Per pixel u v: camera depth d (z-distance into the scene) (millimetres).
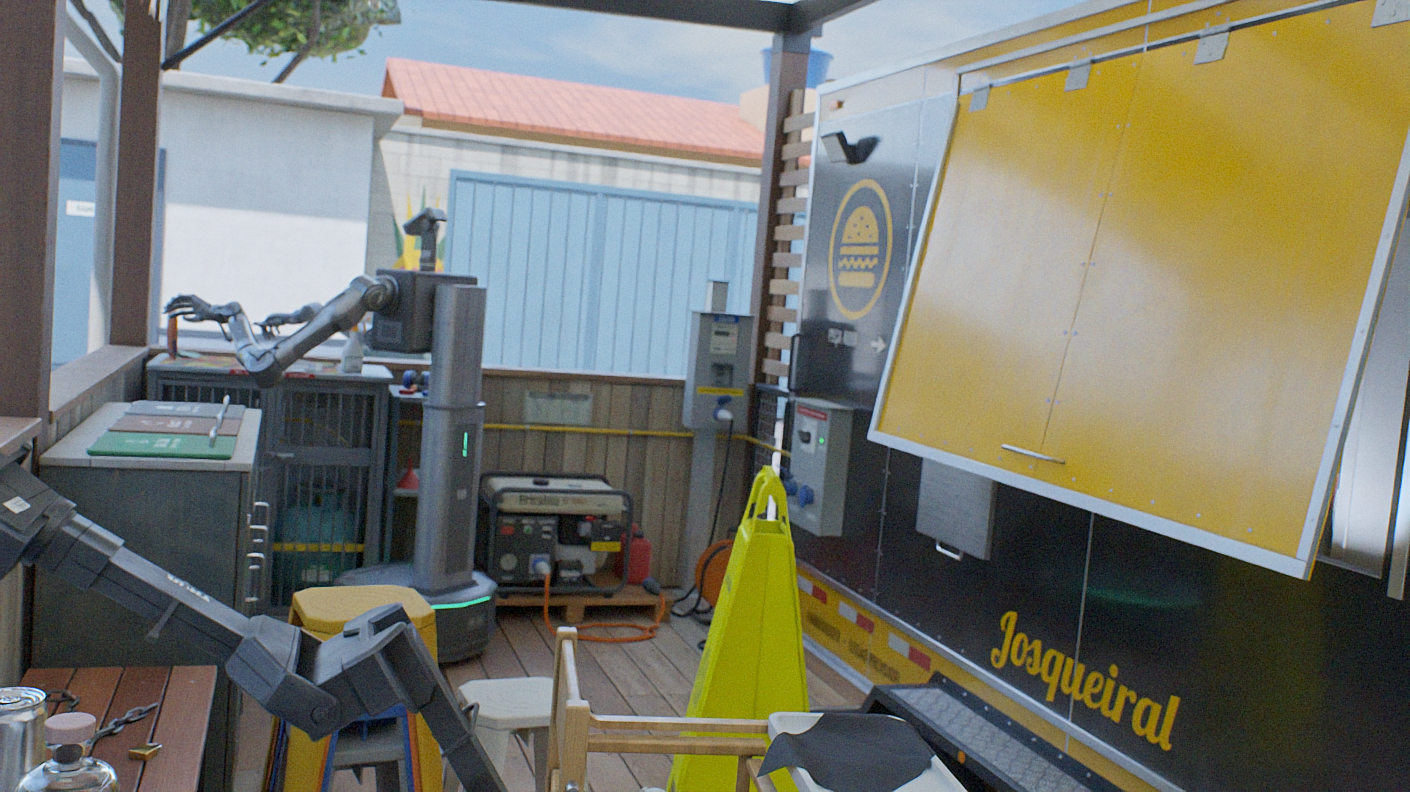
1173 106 3088
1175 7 3130
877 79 4749
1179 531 2714
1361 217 2464
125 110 4829
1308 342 2518
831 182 5102
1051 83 3634
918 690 3971
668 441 5710
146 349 4874
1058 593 3481
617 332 12868
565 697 1641
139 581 770
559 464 5553
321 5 13968
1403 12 2478
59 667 2836
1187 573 2995
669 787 3417
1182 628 3001
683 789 3215
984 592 3842
